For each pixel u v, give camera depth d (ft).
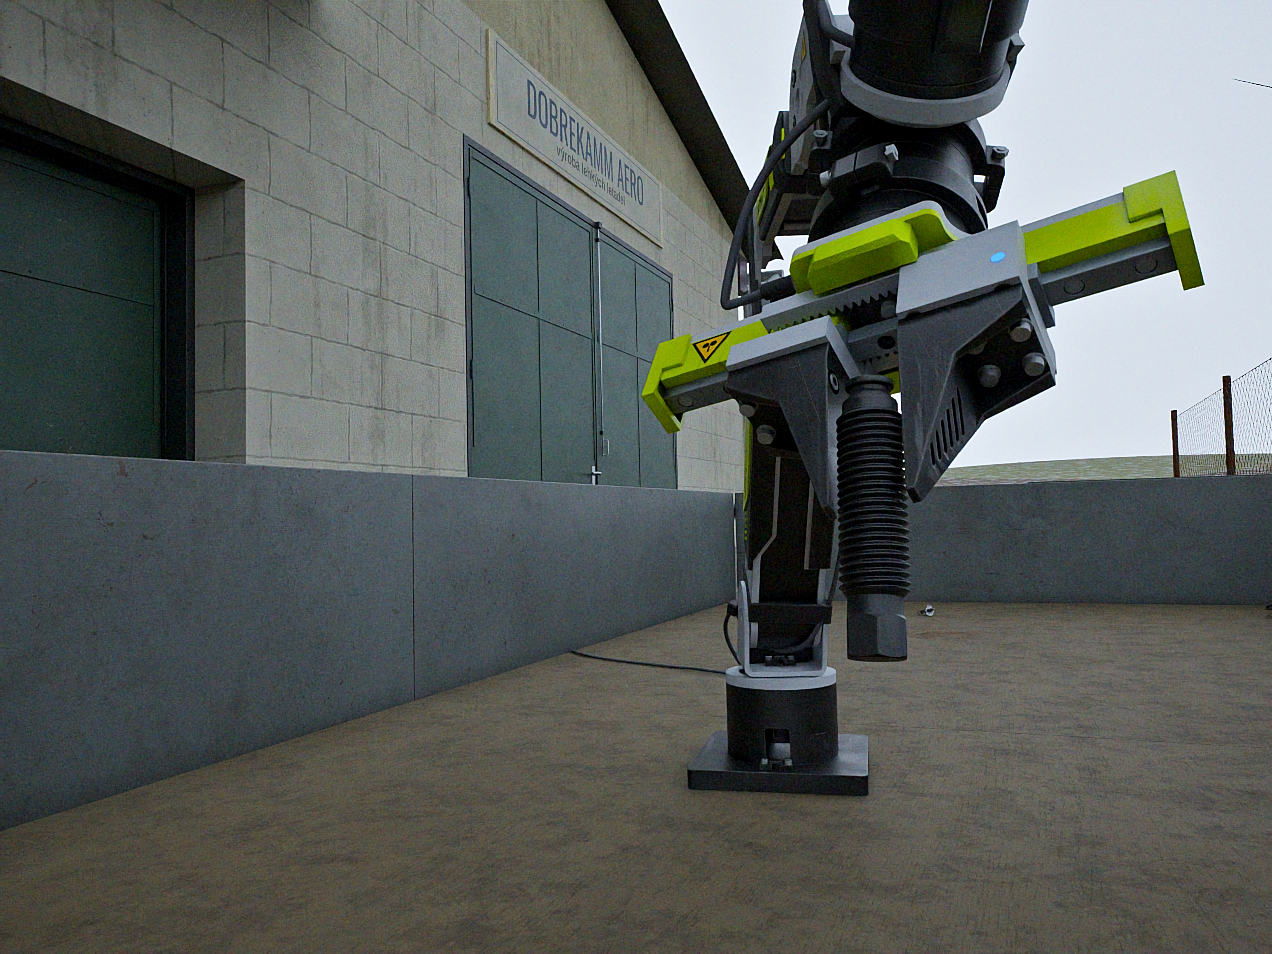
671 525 6.862
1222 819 2.217
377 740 3.214
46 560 2.486
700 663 4.730
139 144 10.633
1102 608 6.917
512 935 1.676
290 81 12.578
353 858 2.083
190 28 11.085
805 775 2.482
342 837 2.225
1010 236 0.980
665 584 6.699
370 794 2.573
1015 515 7.534
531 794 2.533
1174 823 2.195
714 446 29.209
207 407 11.825
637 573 6.226
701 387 1.189
